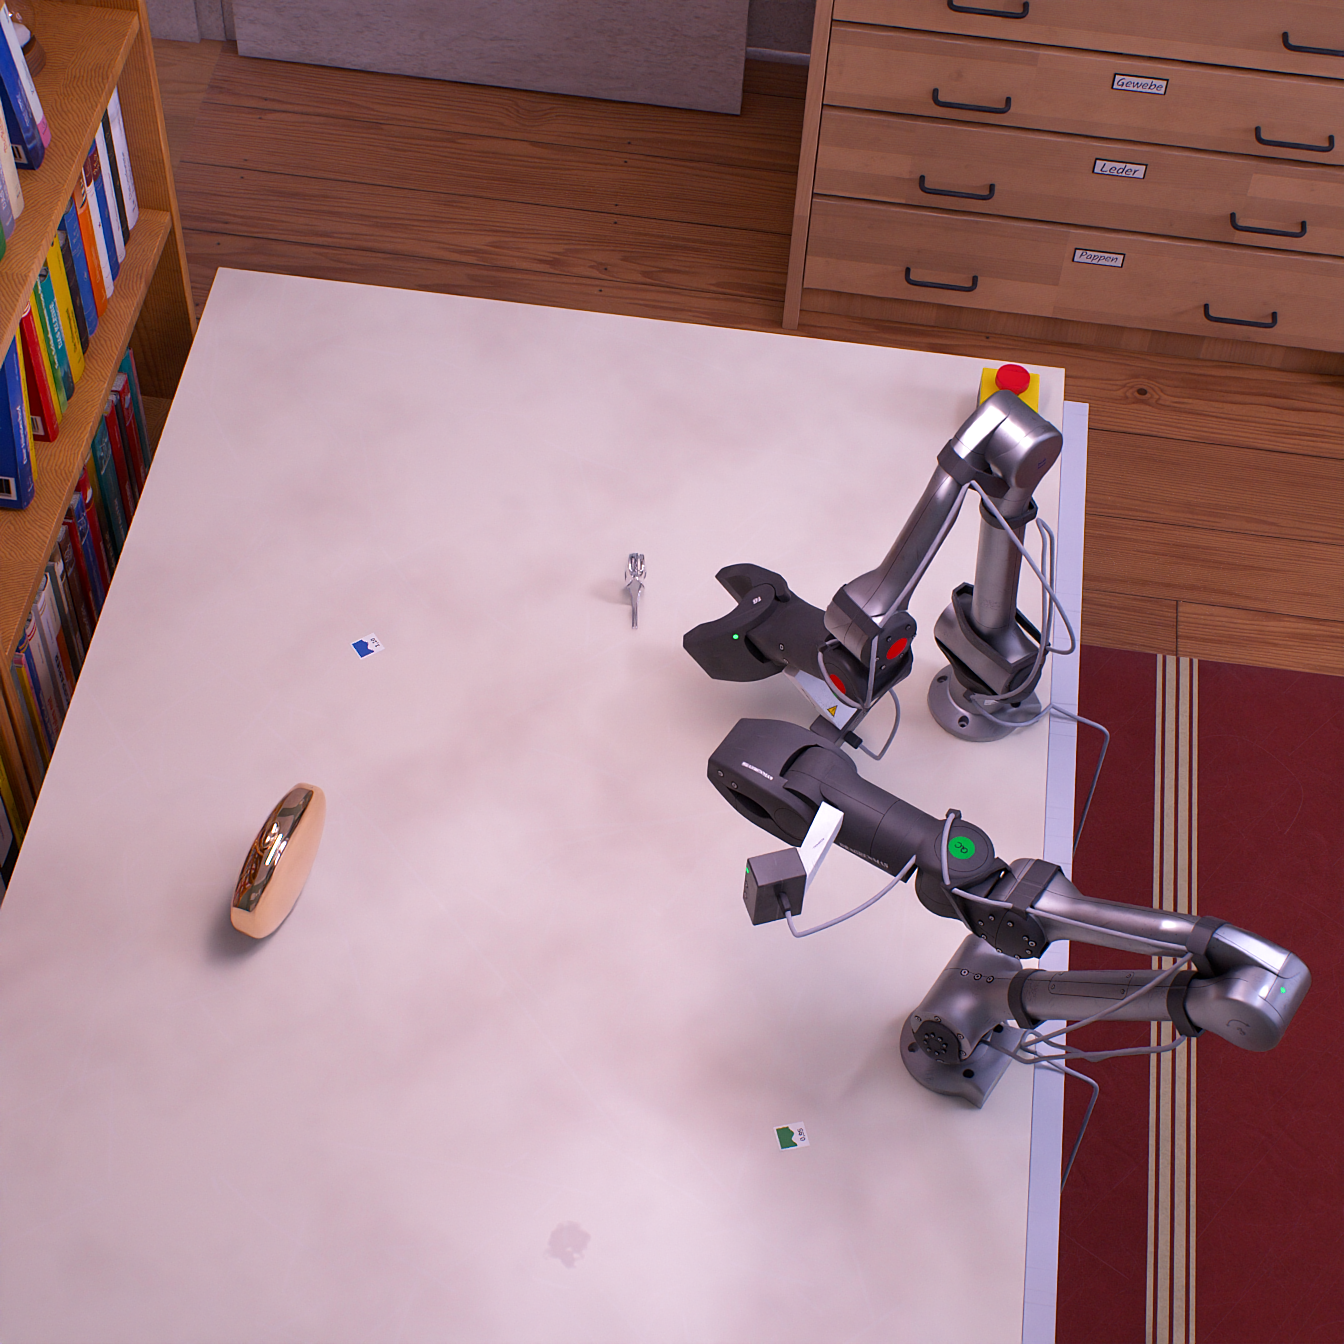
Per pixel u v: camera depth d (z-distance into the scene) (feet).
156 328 10.894
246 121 14.671
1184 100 12.268
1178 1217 10.714
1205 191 12.703
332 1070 7.986
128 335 9.949
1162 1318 10.439
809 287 13.575
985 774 8.795
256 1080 7.953
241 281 10.092
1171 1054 11.192
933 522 7.685
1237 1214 10.737
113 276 10.046
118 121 9.859
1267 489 13.288
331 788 8.636
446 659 8.993
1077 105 12.374
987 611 8.422
